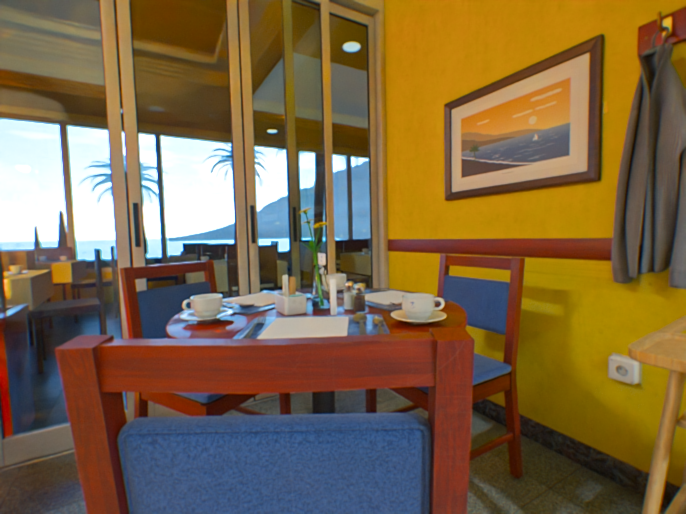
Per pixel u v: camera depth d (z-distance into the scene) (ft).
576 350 4.756
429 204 7.008
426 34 6.831
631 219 3.785
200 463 1.213
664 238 3.573
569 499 4.165
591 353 4.597
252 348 1.105
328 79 7.304
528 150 5.156
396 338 1.140
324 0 7.180
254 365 1.108
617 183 3.874
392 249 8.086
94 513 1.234
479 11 5.778
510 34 5.332
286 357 1.107
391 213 8.078
